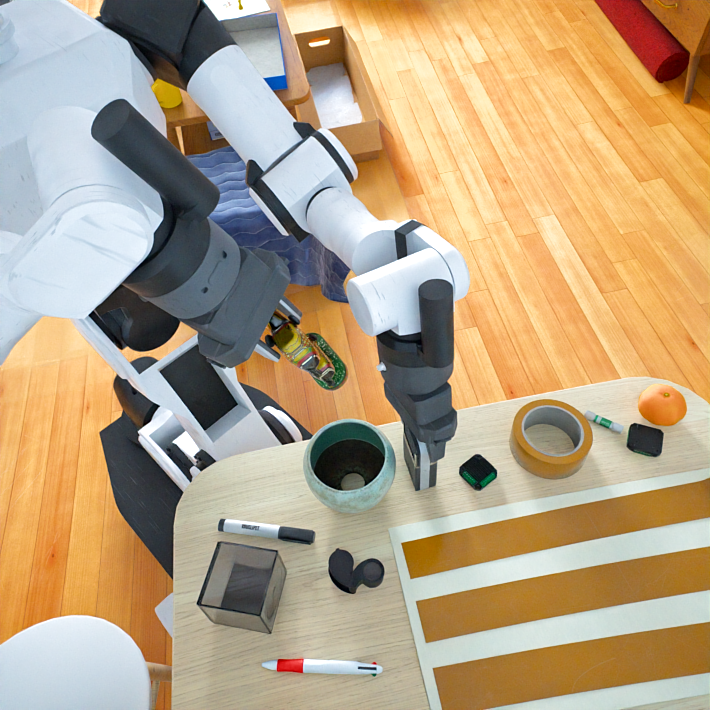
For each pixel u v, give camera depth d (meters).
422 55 2.983
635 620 0.797
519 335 1.985
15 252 0.441
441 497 0.907
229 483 0.945
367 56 3.016
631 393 0.990
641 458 0.925
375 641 0.802
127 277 0.504
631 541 0.853
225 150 2.051
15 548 1.695
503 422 0.974
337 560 0.837
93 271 0.456
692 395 0.981
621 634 0.789
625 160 2.436
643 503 0.881
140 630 1.547
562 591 0.820
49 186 0.441
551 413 0.942
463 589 0.828
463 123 2.659
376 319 0.642
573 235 2.227
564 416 0.933
